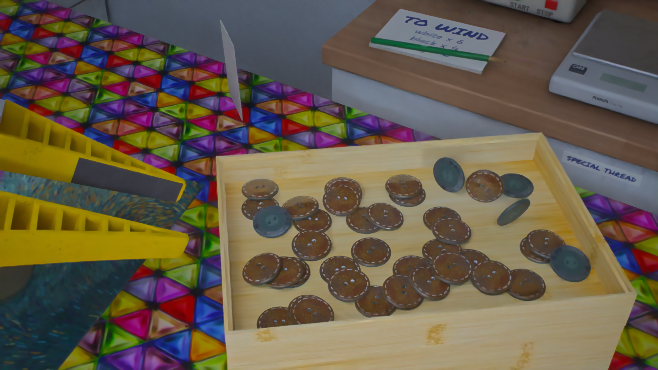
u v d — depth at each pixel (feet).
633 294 1.615
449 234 1.819
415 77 3.156
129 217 2.497
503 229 1.872
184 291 2.273
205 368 2.067
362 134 2.864
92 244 1.507
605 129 2.873
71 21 3.490
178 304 2.235
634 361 2.096
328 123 2.915
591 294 1.716
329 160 1.990
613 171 2.963
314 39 5.549
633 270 2.353
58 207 1.499
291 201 1.922
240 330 1.534
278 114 2.956
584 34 3.225
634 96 2.874
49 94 3.045
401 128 2.895
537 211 1.922
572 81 2.953
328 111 2.974
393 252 1.809
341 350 1.603
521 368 1.725
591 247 1.773
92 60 3.240
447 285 1.718
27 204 1.482
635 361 2.096
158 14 6.248
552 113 2.948
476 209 1.925
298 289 1.719
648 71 2.969
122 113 2.952
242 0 5.702
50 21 3.488
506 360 1.699
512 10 3.571
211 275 2.322
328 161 1.992
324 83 5.728
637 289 2.294
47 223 1.520
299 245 1.803
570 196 1.865
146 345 2.123
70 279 2.291
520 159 2.073
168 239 1.585
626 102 2.875
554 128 2.950
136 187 1.711
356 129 2.887
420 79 3.149
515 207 1.817
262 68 5.974
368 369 1.655
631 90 2.905
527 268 1.774
